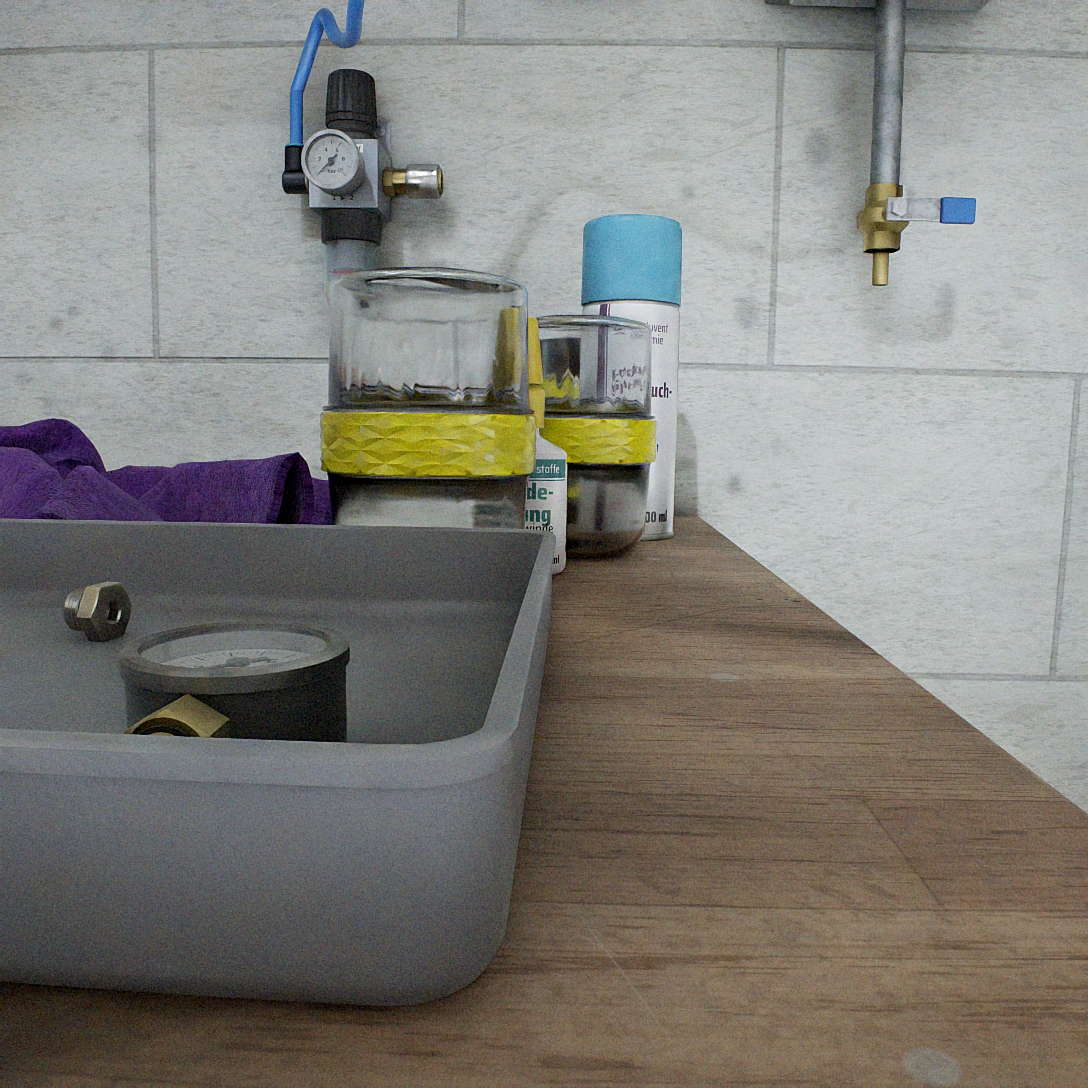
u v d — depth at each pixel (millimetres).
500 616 316
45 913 105
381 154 671
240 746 101
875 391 719
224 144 711
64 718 202
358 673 244
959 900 137
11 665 244
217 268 724
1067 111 685
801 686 253
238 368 733
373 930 104
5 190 721
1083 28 677
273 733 154
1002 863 149
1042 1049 102
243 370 734
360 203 664
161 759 101
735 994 114
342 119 663
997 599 737
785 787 181
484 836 108
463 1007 110
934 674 747
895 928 129
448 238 715
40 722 199
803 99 692
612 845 155
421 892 104
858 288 709
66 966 106
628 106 697
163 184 716
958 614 739
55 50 705
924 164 695
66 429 486
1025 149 690
